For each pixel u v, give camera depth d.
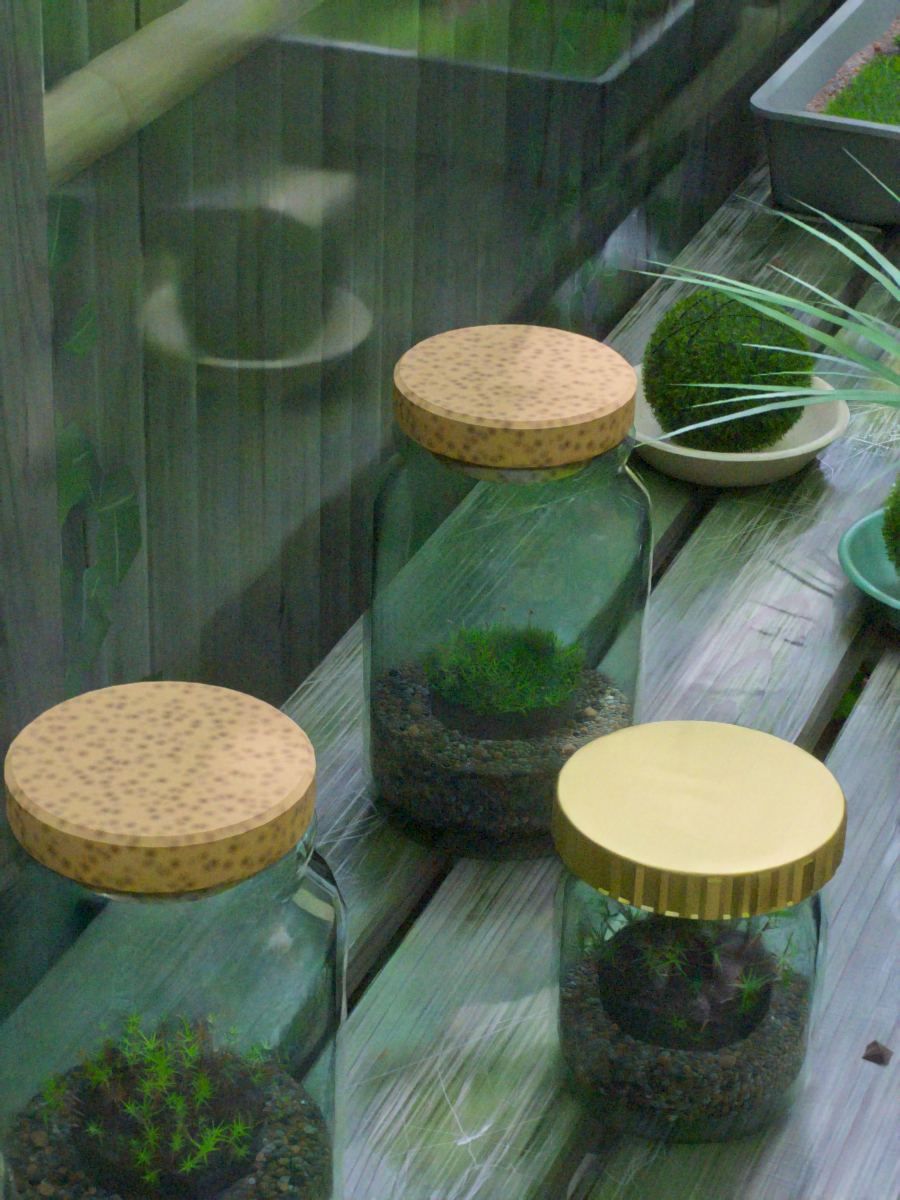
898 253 1.583
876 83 1.677
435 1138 0.940
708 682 1.190
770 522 1.311
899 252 1.584
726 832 0.905
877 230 1.614
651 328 1.490
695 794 0.923
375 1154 0.933
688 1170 0.930
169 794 0.795
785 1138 0.945
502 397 1.015
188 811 0.788
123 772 0.804
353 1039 0.983
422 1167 0.928
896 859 1.084
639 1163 0.932
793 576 1.269
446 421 1.005
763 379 1.322
